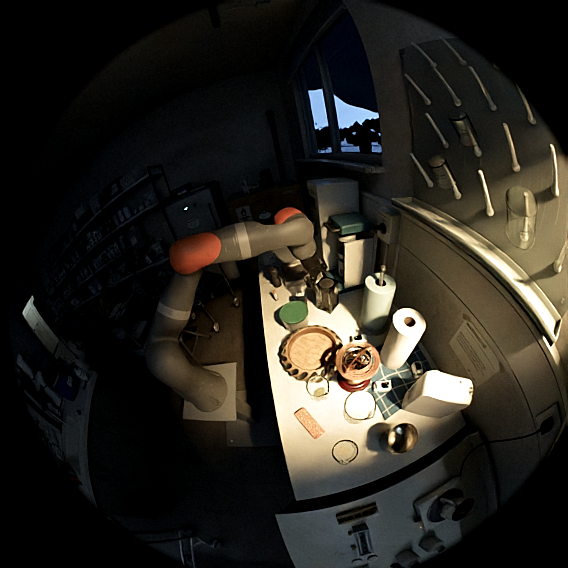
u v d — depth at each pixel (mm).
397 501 235
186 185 1765
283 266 1200
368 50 221
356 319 824
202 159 1903
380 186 700
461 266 373
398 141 461
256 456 1028
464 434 358
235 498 715
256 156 2083
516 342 198
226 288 2666
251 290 2536
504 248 228
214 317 2248
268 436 1151
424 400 372
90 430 378
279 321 888
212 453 1029
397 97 324
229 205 1907
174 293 534
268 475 899
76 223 1245
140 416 1021
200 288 1993
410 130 379
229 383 847
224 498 701
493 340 278
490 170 187
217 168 2053
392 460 364
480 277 312
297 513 268
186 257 484
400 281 783
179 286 561
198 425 1226
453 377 355
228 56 648
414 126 337
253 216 2065
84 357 1827
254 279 2716
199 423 1242
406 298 763
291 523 234
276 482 850
